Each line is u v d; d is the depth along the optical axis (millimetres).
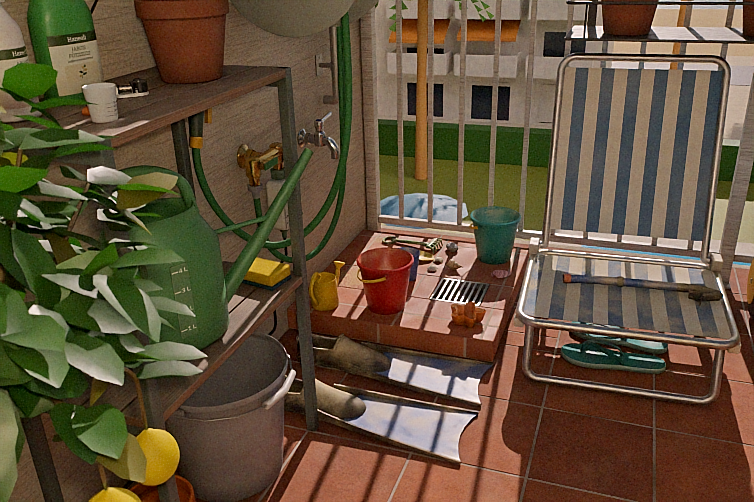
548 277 1907
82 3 1012
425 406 1661
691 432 1562
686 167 1913
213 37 1136
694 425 1584
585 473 1454
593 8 1994
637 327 1648
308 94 1975
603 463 1479
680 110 1904
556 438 1556
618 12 1792
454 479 1448
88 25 1026
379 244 2399
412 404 1668
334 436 1585
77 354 482
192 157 1481
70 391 514
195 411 1273
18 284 672
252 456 1370
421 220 2485
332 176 2207
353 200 2405
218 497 1395
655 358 1810
